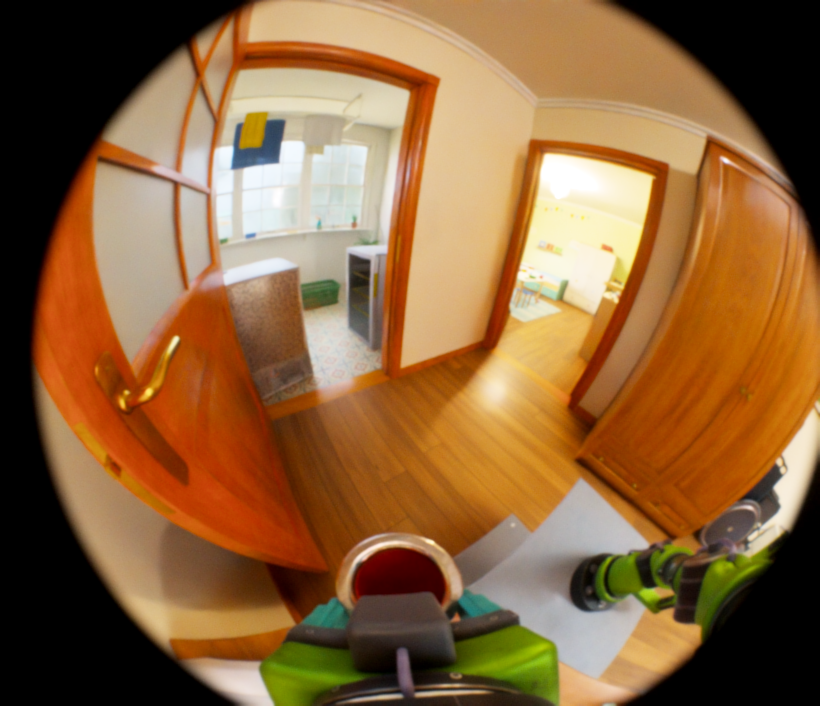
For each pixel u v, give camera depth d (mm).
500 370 2048
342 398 1491
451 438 1355
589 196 3091
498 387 1837
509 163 1260
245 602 220
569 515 460
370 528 830
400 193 1039
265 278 1011
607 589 201
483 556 756
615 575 210
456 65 565
